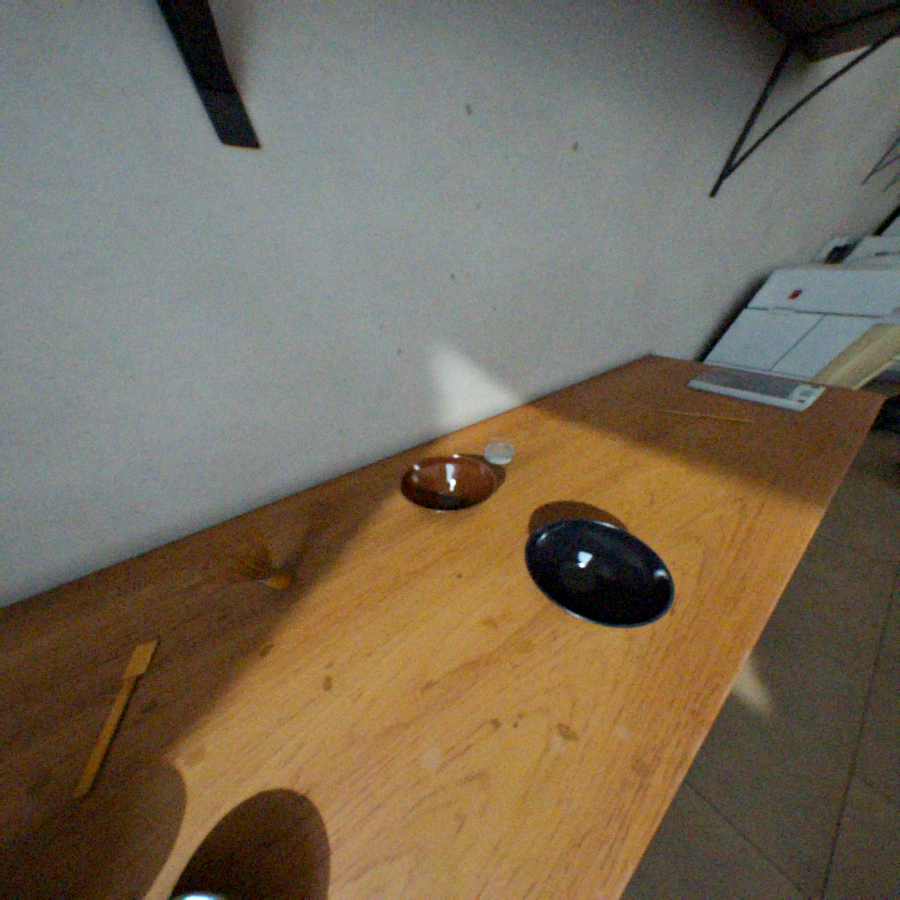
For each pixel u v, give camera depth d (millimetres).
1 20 134
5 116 148
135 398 252
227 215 213
